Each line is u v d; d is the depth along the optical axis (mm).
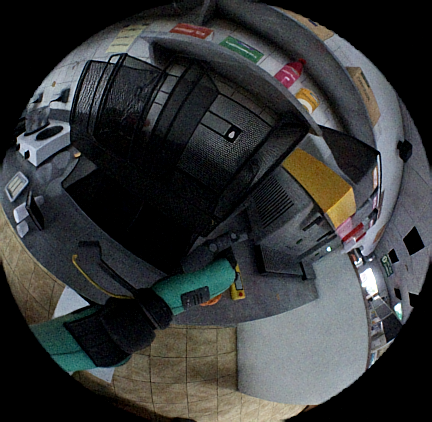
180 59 217
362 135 245
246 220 592
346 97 154
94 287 136
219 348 721
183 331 731
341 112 271
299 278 537
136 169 138
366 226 1107
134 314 84
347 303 328
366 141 244
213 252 181
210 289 151
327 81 163
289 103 233
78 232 168
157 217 331
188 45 109
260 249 447
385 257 1211
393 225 913
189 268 153
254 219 536
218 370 519
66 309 189
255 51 135
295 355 357
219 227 453
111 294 85
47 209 115
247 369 506
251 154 105
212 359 606
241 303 293
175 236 330
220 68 228
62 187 146
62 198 162
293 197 387
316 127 255
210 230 182
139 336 68
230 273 169
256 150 102
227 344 779
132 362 305
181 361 500
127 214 279
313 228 412
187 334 724
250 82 248
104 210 243
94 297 124
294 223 385
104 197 248
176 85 75
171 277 143
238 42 112
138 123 100
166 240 304
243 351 698
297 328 514
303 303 420
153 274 233
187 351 598
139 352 411
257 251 453
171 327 711
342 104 215
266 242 463
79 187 214
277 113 386
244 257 423
